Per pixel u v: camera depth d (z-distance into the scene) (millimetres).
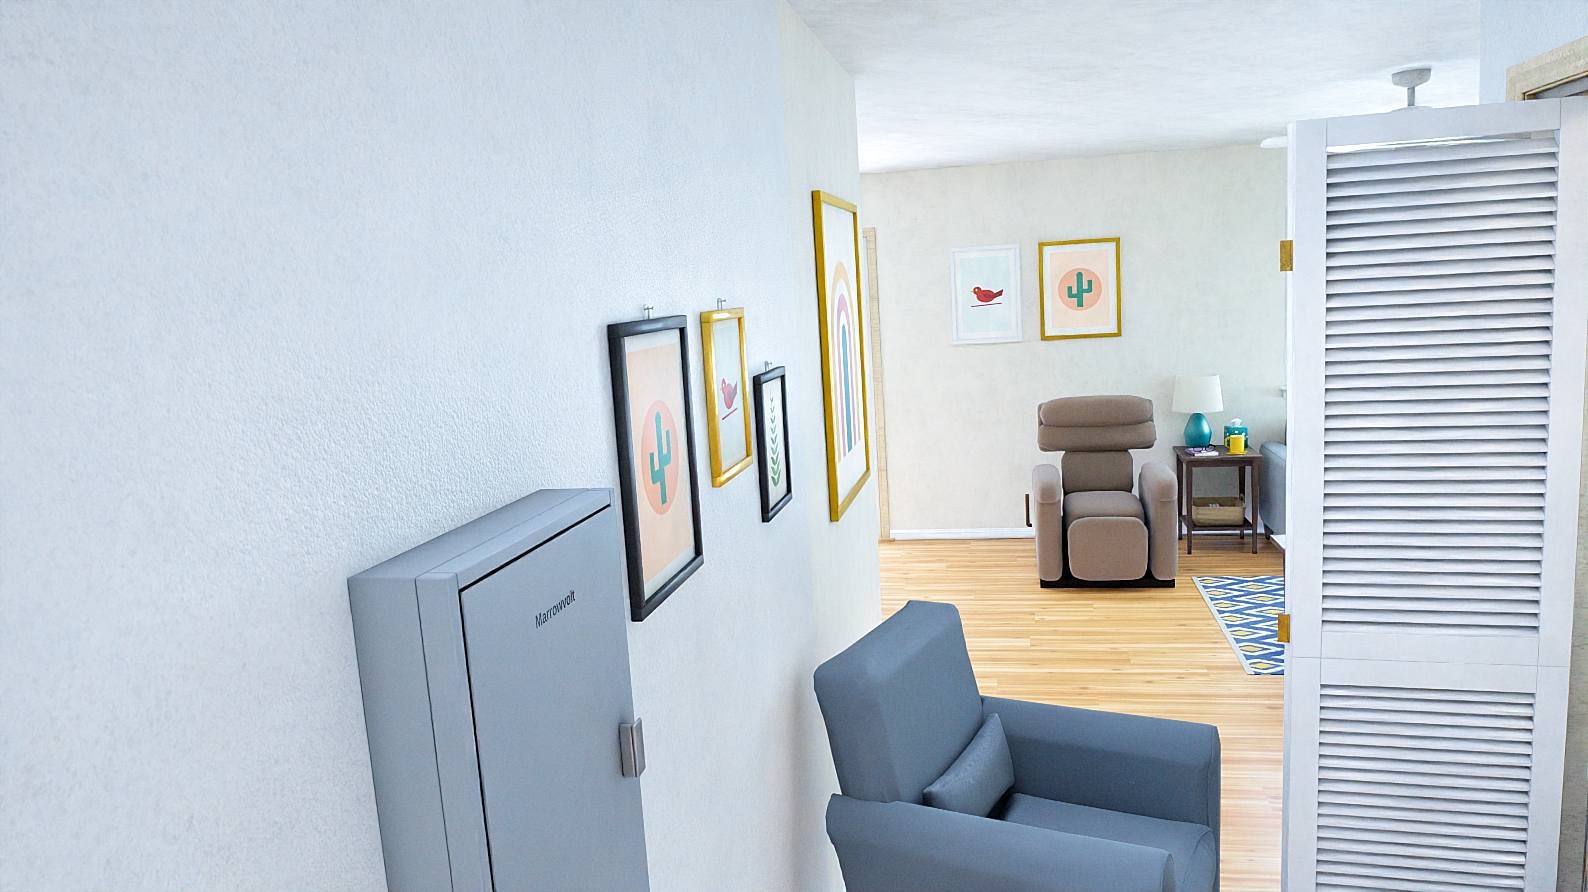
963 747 2676
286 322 783
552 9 1261
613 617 1153
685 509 1681
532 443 1178
